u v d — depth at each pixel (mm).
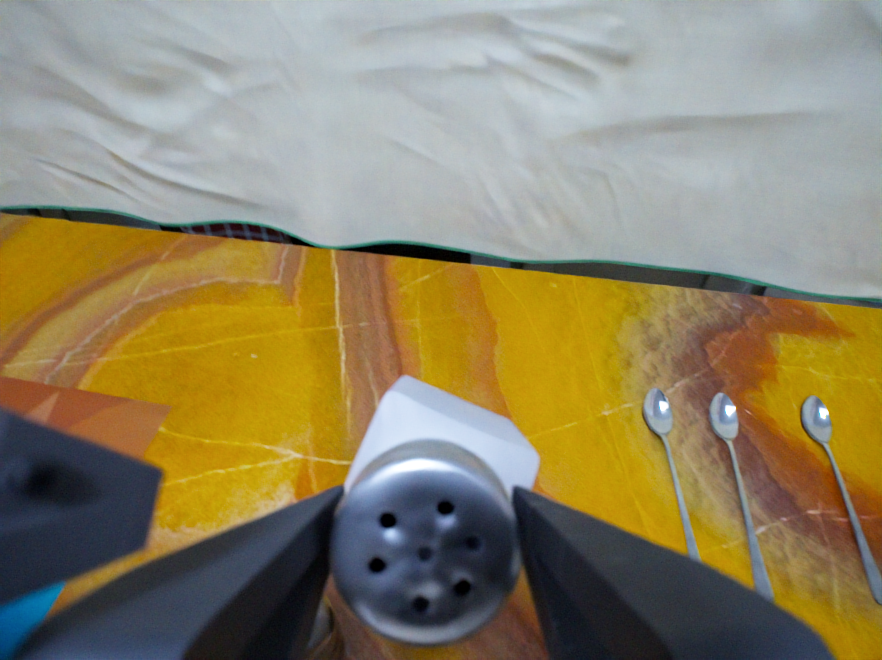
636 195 493
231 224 982
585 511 384
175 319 495
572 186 485
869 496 394
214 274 533
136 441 414
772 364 471
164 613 71
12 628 331
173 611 72
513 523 114
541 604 116
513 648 328
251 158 521
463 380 456
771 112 425
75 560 63
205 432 420
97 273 532
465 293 521
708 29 389
